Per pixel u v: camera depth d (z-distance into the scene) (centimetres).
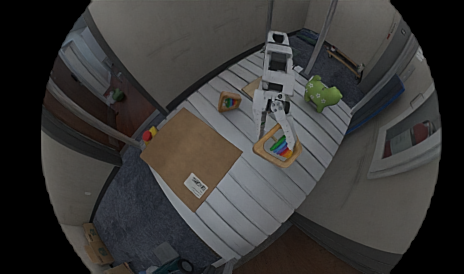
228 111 47.2
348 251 16.5
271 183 38.0
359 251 12.6
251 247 30.9
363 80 122.5
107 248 59.0
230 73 54.0
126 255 66.3
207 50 111.6
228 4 76.3
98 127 21.3
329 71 149.8
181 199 36.8
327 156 39.6
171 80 108.0
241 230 33.3
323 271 19.3
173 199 37.1
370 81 110.8
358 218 25.1
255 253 68.3
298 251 42.1
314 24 159.0
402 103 23.7
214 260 80.1
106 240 66.9
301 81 51.3
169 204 100.4
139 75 76.1
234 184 38.5
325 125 43.6
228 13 86.4
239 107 47.5
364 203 27.6
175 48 84.6
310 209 62.7
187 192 37.6
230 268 24.7
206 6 67.0
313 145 41.3
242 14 96.1
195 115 47.4
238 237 32.4
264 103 22.4
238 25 107.4
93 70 110.8
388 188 19.0
